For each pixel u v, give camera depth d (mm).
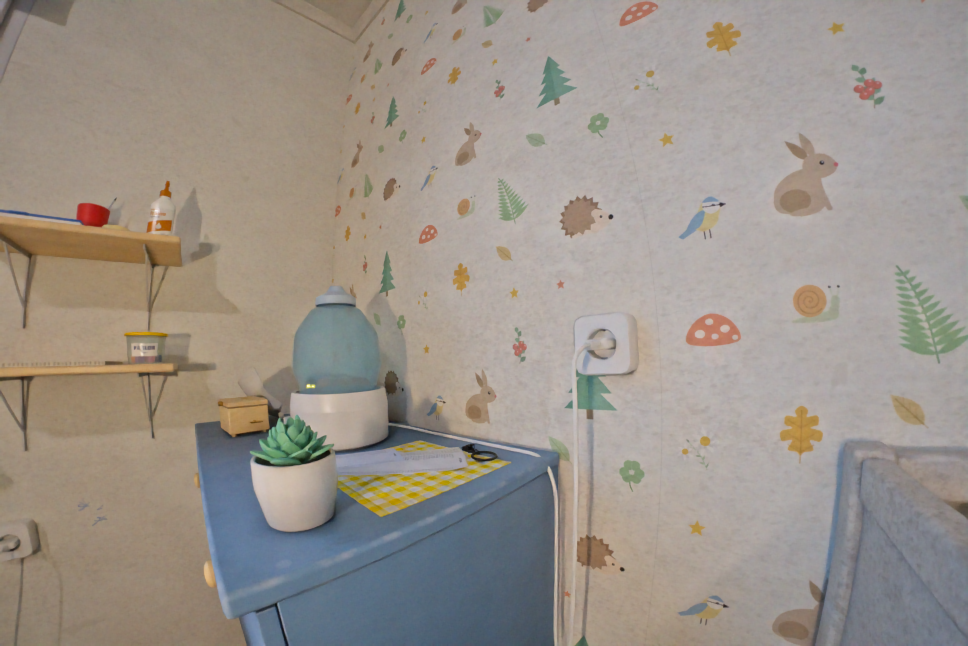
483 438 597
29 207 436
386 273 830
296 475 243
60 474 461
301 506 242
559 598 472
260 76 861
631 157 410
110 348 575
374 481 376
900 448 203
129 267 614
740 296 324
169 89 654
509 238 561
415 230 748
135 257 587
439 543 293
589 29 436
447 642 283
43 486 431
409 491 347
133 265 622
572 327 480
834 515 239
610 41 414
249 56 824
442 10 719
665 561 365
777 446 289
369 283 892
